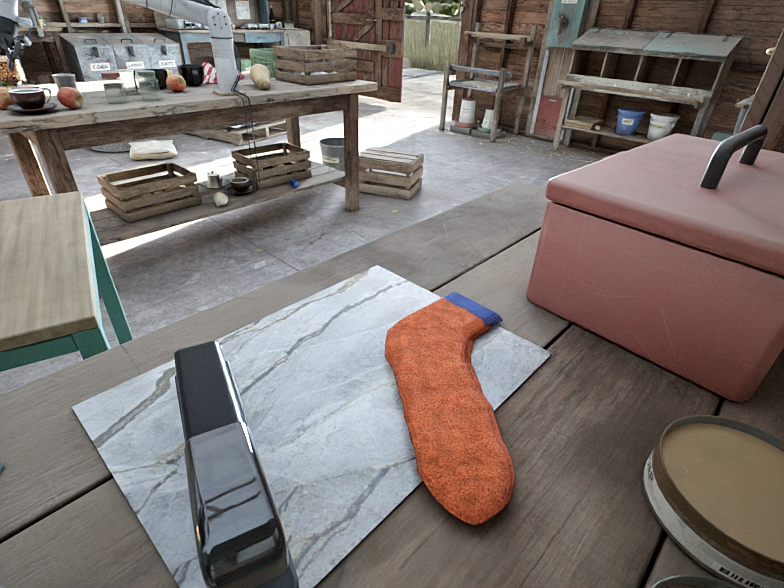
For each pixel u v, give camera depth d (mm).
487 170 3866
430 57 10750
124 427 325
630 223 378
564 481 304
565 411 358
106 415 334
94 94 1969
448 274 536
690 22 3749
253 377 373
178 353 321
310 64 2381
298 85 2413
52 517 269
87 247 621
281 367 385
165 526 265
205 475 213
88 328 490
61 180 1730
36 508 273
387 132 4918
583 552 264
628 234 384
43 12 4918
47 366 1628
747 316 340
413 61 11041
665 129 3868
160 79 2097
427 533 270
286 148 2907
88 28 5251
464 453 299
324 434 326
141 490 284
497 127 4973
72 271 563
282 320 442
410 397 339
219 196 2348
